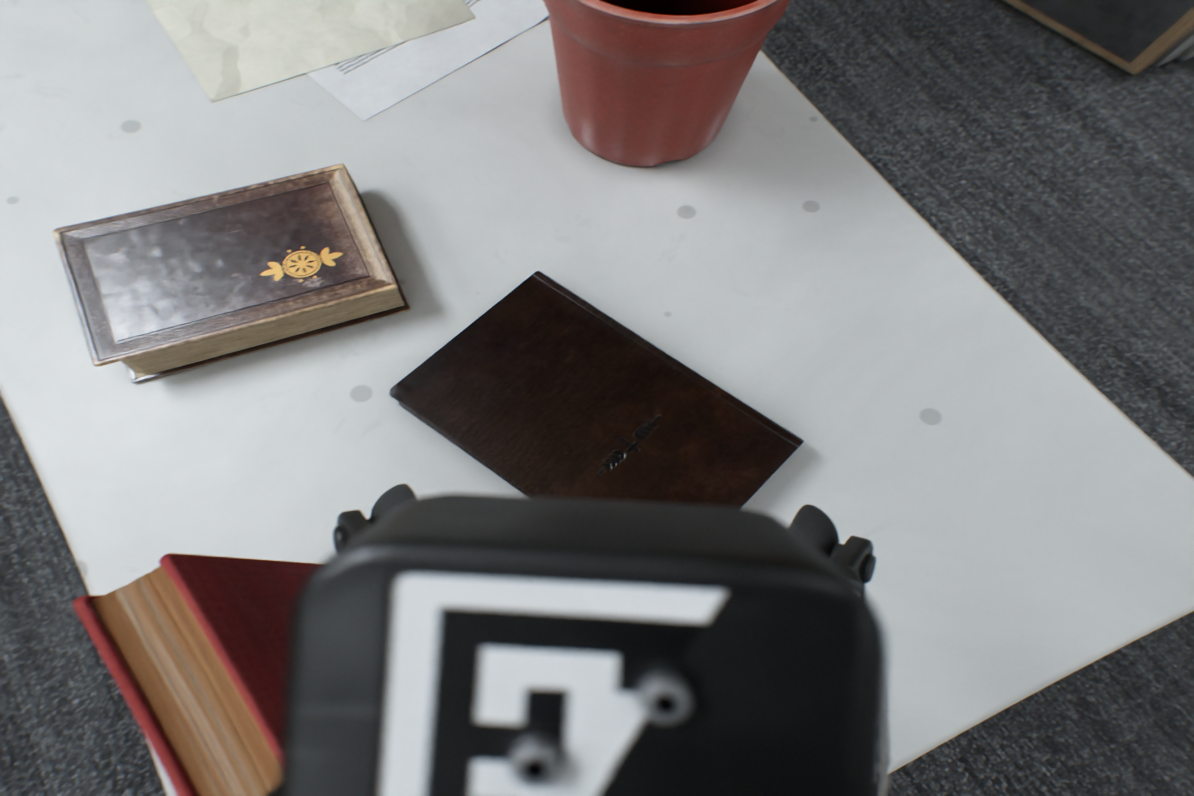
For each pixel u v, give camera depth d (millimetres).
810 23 1549
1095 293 1328
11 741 1046
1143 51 1448
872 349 485
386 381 471
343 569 64
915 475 454
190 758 213
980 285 504
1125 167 1427
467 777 65
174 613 228
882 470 455
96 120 539
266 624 257
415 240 509
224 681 220
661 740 65
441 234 511
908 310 496
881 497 449
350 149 536
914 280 504
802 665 64
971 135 1451
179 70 557
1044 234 1372
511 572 64
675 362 452
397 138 540
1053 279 1338
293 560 429
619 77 436
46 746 1044
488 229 514
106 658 219
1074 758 1060
